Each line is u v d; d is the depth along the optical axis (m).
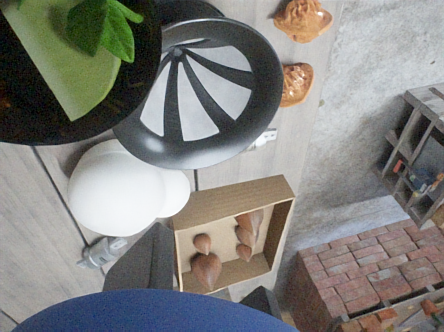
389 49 1.440
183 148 0.254
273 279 0.674
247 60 0.222
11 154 0.300
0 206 0.337
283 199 0.408
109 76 0.084
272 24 0.286
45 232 0.383
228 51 0.229
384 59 1.471
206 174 0.395
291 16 0.260
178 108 0.261
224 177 0.408
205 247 0.459
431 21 1.401
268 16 0.280
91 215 0.281
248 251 0.516
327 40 0.314
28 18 0.073
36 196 0.342
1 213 0.344
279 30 0.292
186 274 0.534
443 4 1.358
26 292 0.455
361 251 2.558
